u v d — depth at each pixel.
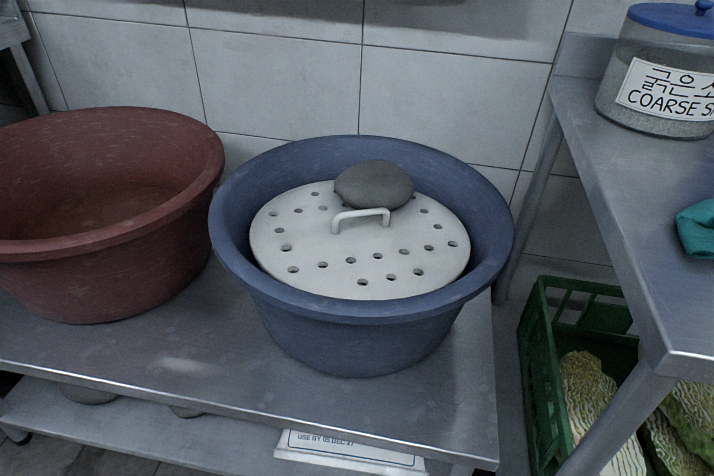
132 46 1.072
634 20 0.662
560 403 0.812
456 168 0.908
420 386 0.793
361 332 0.668
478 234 0.850
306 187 0.958
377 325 0.654
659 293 0.427
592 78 0.885
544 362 0.948
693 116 0.662
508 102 0.989
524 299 1.341
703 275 0.450
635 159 0.635
